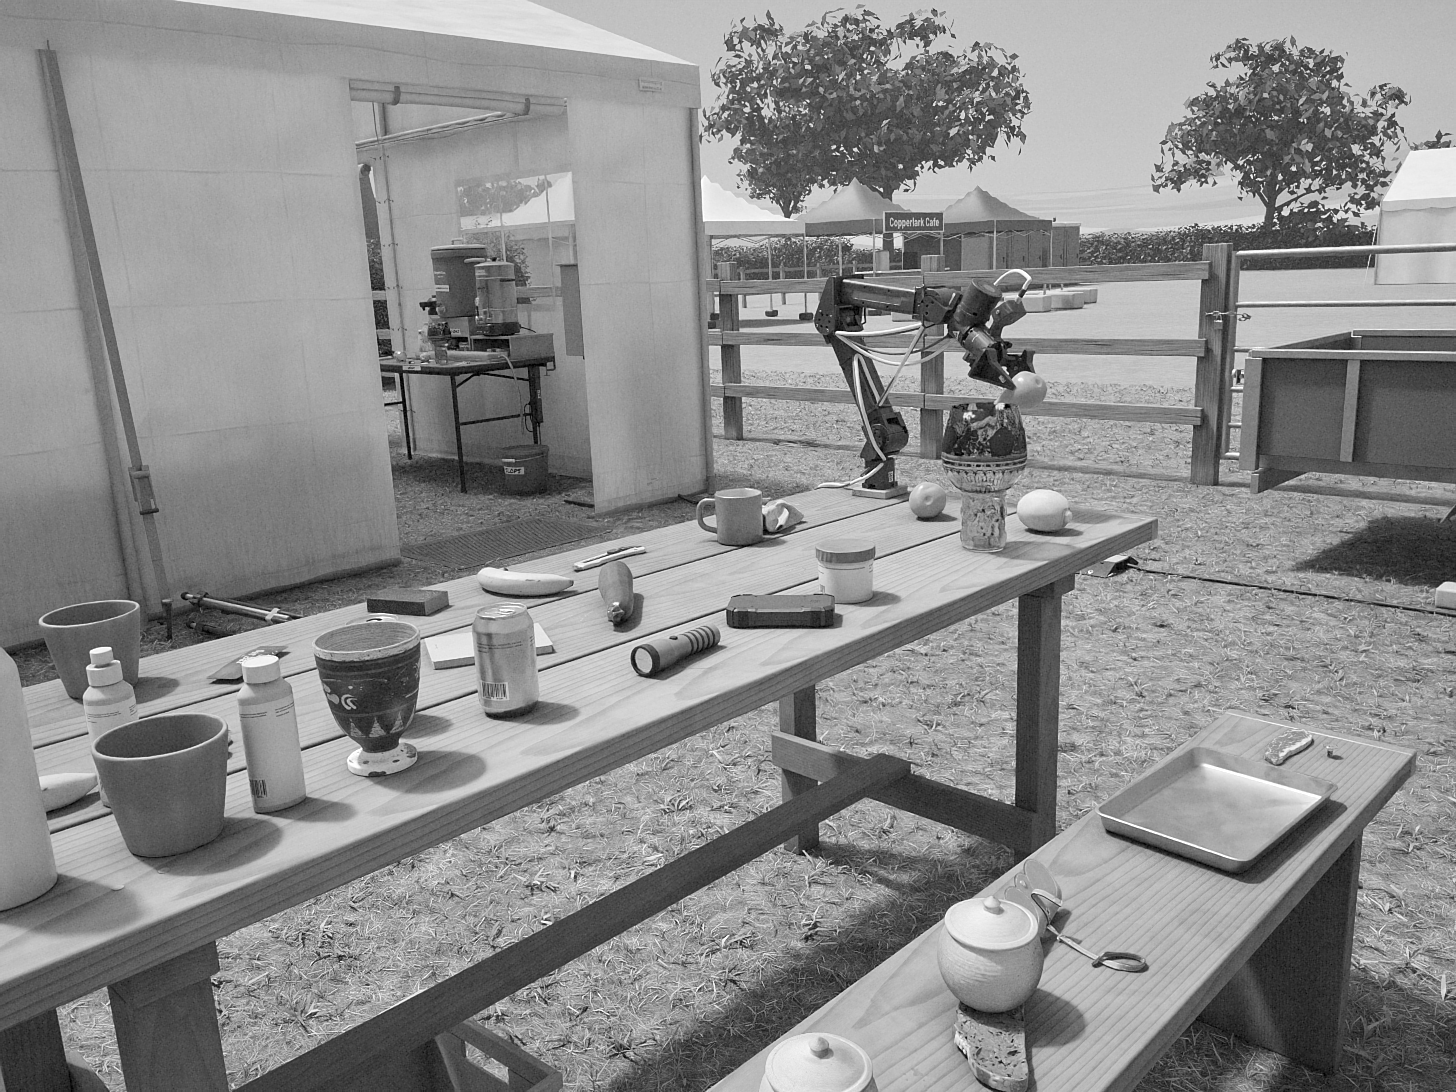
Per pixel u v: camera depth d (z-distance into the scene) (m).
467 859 2.508
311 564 4.828
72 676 1.377
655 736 1.254
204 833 1.006
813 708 2.429
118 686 1.079
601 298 5.727
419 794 1.093
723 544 2.030
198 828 0.998
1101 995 1.225
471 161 7.343
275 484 4.670
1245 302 5.806
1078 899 1.408
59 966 0.848
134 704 1.092
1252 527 5.153
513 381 7.489
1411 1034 1.826
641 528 5.670
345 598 4.638
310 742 1.229
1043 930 1.317
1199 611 3.948
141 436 4.284
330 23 4.544
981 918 1.172
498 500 6.545
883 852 2.460
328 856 0.993
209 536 4.510
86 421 4.146
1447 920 2.127
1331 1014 1.724
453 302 7.059
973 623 3.973
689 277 6.128
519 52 5.167
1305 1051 1.763
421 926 2.255
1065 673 3.462
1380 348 5.043
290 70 4.456
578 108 5.479
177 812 0.980
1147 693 3.278
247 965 2.150
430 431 8.298
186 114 4.245
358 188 4.756
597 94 5.496
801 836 2.458
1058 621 1.984
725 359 8.339
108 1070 1.876
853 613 1.598
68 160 3.912
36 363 4.009
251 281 4.497
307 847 0.999
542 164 6.874
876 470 2.357
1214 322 5.875
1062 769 2.819
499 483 7.018
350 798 1.091
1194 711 3.126
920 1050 1.152
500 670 1.252
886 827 2.548
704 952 2.128
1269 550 4.753
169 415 4.344
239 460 4.554
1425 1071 1.744
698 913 2.258
